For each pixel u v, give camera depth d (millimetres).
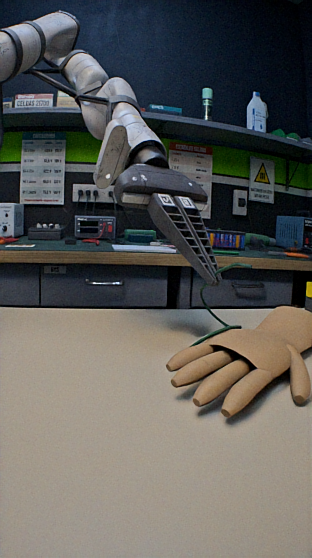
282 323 406
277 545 130
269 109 1811
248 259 1141
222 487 177
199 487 177
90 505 160
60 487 170
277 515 151
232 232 1336
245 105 1779
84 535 139
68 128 1619
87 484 175
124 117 495
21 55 498
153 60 1643
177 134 1708
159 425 239
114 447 211
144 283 1122
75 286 1078
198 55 1683
